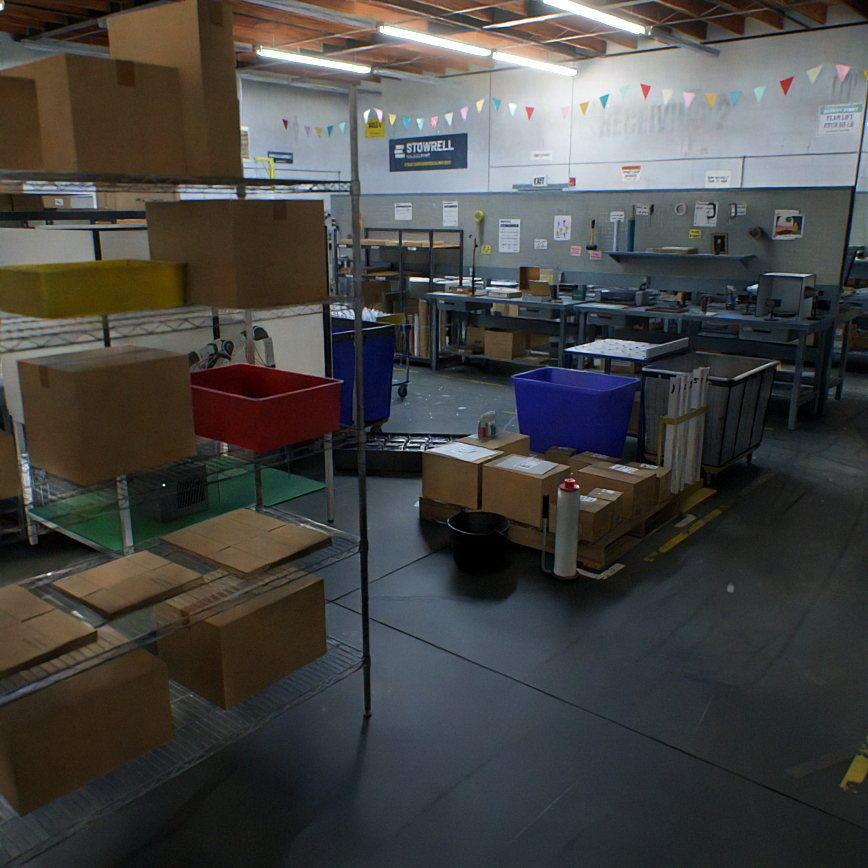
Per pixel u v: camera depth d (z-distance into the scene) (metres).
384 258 10.609
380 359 6.594
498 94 16.290
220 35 2.282
